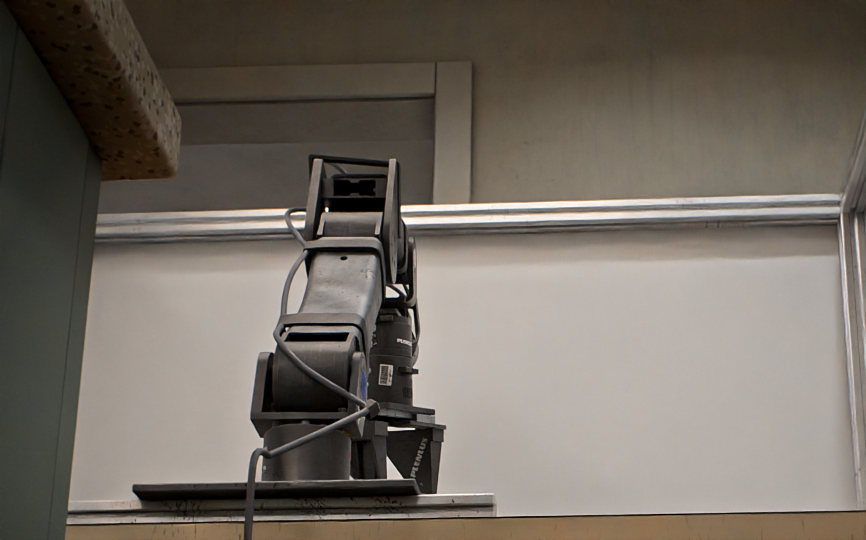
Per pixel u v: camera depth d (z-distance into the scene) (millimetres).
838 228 1821
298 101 2487
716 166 2418
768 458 1744
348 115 2520
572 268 1833
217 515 934
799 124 2436
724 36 2492
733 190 2403
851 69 2463
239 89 2480
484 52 2502
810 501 1726
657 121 2448
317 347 1041
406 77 2474
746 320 1799
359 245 1214
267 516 931
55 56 501
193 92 2482
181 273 1860
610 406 1775
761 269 1819
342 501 931
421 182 3513
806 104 2447
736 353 1787
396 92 2467
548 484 1749
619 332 1804
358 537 910
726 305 1807
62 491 515
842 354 1779
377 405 1016
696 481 1740
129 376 1820
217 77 2489
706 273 1821
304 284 1846
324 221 1252
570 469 1753
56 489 510
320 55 2513
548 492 1746
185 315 1842
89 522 936
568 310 1816
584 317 1812
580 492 1744
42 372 493
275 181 3507
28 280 482
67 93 523
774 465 1741
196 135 2580
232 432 1790
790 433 1752
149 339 1834
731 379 1777
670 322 1804
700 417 1764
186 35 2535
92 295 1857
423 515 925
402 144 3349
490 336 1811
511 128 2455
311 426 1001
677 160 2424
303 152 3381
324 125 2550
